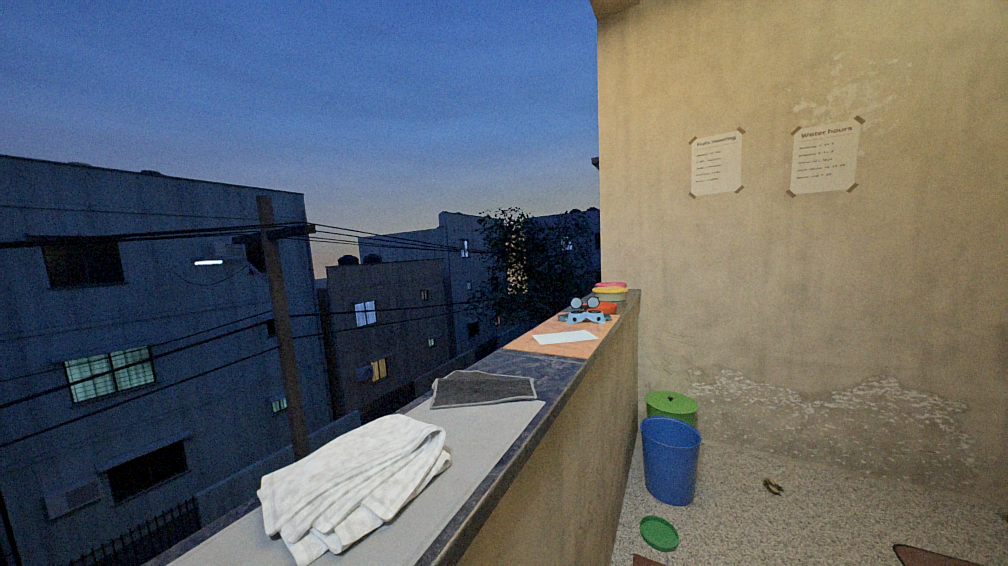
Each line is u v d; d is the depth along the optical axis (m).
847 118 1.317
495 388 0.574
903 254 1.290
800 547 1.142
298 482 0.335
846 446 1.461
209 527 0.319
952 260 1.228
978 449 1.260
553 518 0.585
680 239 1.685
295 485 0.333
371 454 0.371
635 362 1.770
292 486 0.332
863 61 1.273
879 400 1.385
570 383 0.609
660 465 1.346
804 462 1.548
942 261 1.241
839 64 1.308
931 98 1.200
